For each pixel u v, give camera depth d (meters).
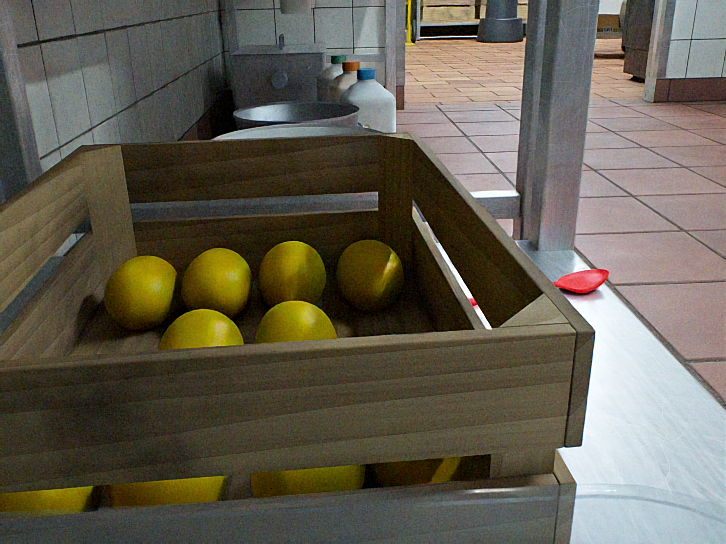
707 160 1.907
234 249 0.645
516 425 0.271
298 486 0.317
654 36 2.817
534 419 0.271
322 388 0.256
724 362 0.891
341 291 0.575
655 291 1.102
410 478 0.333
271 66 2.201
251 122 1.325
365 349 0.252
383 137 0.614
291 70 2.208
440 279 0.510
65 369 0.243
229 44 2.621
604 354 0.520
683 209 1.499
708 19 2.739
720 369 0.875
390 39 2.641
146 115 1.528
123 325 0.546
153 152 0.604
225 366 0.249
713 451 0.409
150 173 0.610
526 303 0.315
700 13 2.729
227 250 0.577
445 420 0.267
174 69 1.821
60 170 0.524
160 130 1.649
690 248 1.277
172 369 0.247
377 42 2.713
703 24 2.746
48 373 0.243
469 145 2.156
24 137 0.764
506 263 0.343
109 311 0.542
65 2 1.077
